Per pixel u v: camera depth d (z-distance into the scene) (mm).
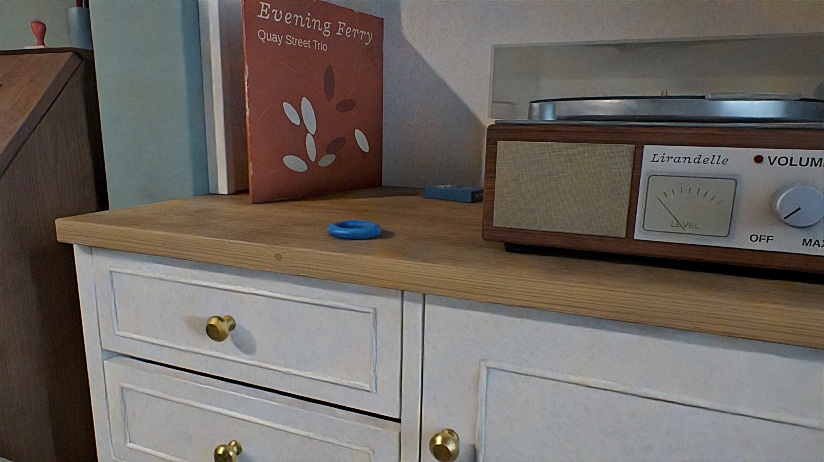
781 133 393
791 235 401
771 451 403
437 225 633
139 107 850
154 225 601
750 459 410
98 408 696
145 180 874
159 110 836
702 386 413
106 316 656
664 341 417
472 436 497
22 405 885
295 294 543
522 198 471
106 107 877
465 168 967
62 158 911
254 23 730
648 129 426
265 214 686
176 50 802
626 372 433
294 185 832
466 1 911
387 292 502
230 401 604
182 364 622
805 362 384
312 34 821
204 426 628
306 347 550
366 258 481
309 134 844
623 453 446
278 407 579
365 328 519
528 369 461
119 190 901
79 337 972
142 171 873
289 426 578
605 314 411
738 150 403
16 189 845
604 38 843
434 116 970
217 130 842
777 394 395
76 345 968
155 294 618
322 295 530
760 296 384
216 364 602
